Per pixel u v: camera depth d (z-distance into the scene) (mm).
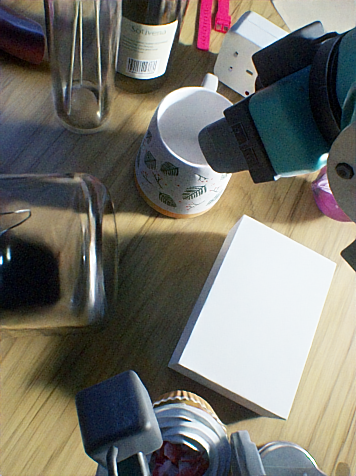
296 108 220
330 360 413
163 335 385
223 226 437
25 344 356
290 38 232
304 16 575
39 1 482
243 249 377
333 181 142
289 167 241
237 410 377
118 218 414
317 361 410
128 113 458
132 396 143
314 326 367
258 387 338
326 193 427
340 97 205
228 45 452
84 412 142
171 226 424
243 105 244
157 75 444
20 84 440
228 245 385
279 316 363
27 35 415
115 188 424
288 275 378
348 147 129
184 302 400
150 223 420
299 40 234
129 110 459
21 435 333
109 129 445
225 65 477
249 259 375
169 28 387
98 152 433
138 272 400
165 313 392
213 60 510
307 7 583
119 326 379
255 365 343
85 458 337
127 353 372
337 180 141
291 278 378
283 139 232
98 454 135
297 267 383
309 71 226
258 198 458
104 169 428
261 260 377
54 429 340
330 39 227
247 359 344
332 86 214
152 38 390
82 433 138
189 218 431
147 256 407
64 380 354
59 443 337
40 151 419
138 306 389
